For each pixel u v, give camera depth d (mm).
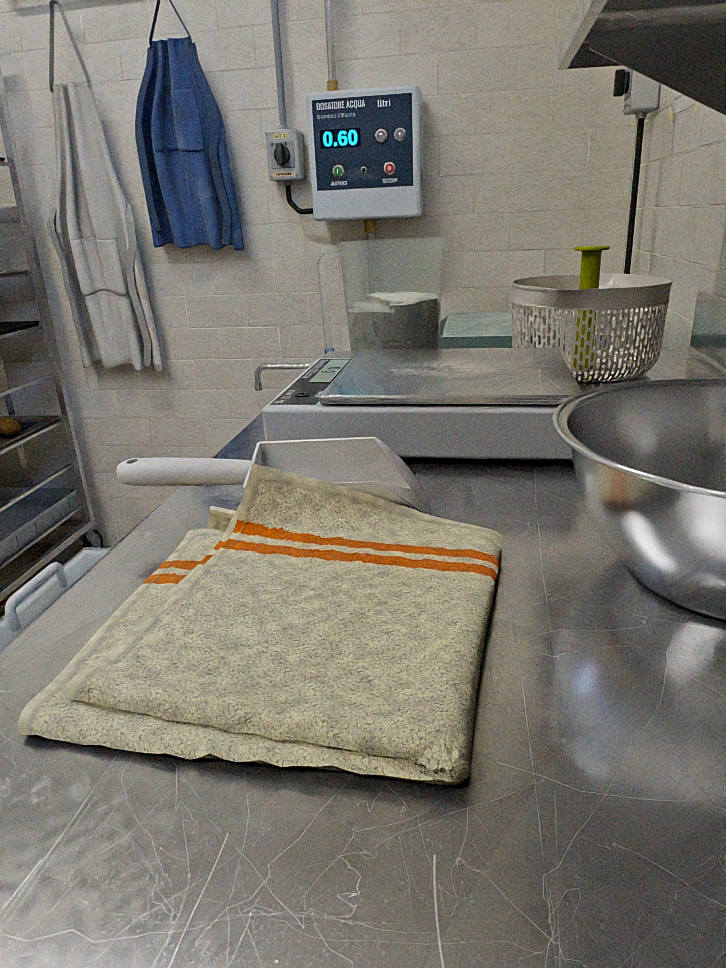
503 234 1877
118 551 532
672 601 424
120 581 487
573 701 348
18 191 1953
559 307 931
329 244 1964
